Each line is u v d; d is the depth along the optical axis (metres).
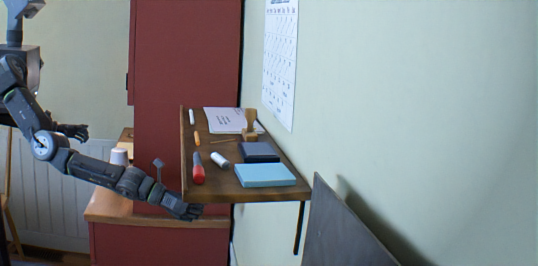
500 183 0.198
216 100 1.311
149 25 1.313
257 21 1.114
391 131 0.370
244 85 1.277
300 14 0.718
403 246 0.302
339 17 0.535
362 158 0.428
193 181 0.619
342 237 0.371
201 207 1.099
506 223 0.183
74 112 2.438
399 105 0.361
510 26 0.213
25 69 1.505
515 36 0.207
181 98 1.309
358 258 0.324
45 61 2.442
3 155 2.420
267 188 0.592
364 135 0.431
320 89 0.593
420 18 0.335
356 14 0.480
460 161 0.251
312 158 0.600
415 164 0.316
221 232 1.279
